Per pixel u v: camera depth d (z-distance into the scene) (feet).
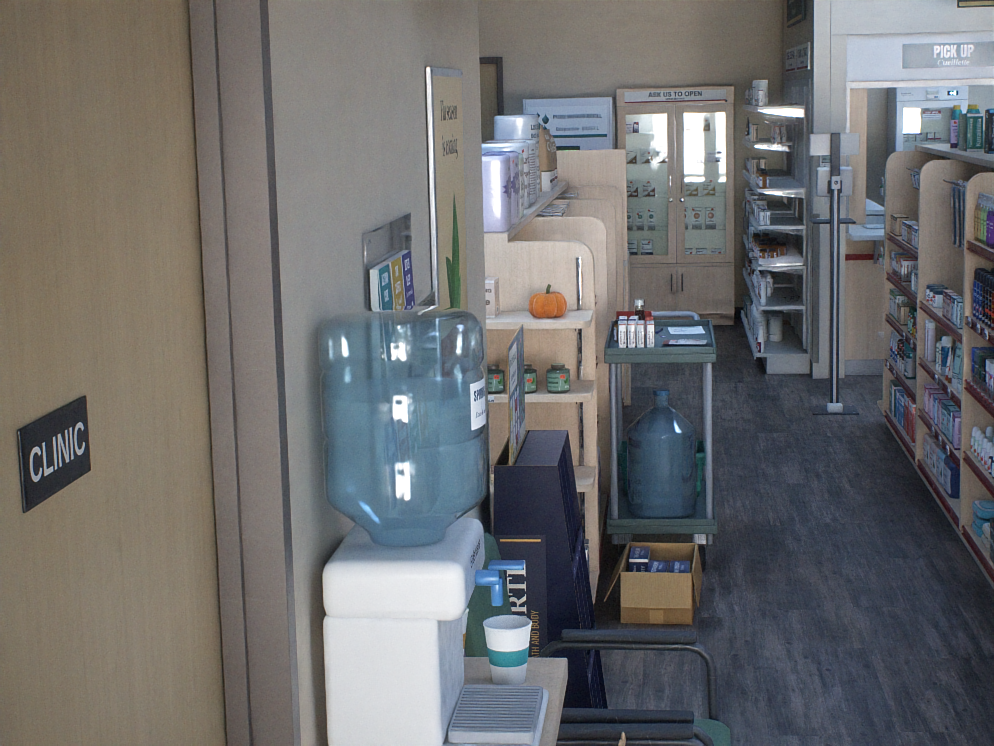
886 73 35.040
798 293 39.347
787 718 16.653
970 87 49.917
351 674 7.229
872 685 17.512
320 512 7.463
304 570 7.130
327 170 7.681
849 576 21.435
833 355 32.186
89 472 5.180
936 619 19.623
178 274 6.132
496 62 45.441
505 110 45.490
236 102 6.349
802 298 38.152
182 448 6.163
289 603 6.670
